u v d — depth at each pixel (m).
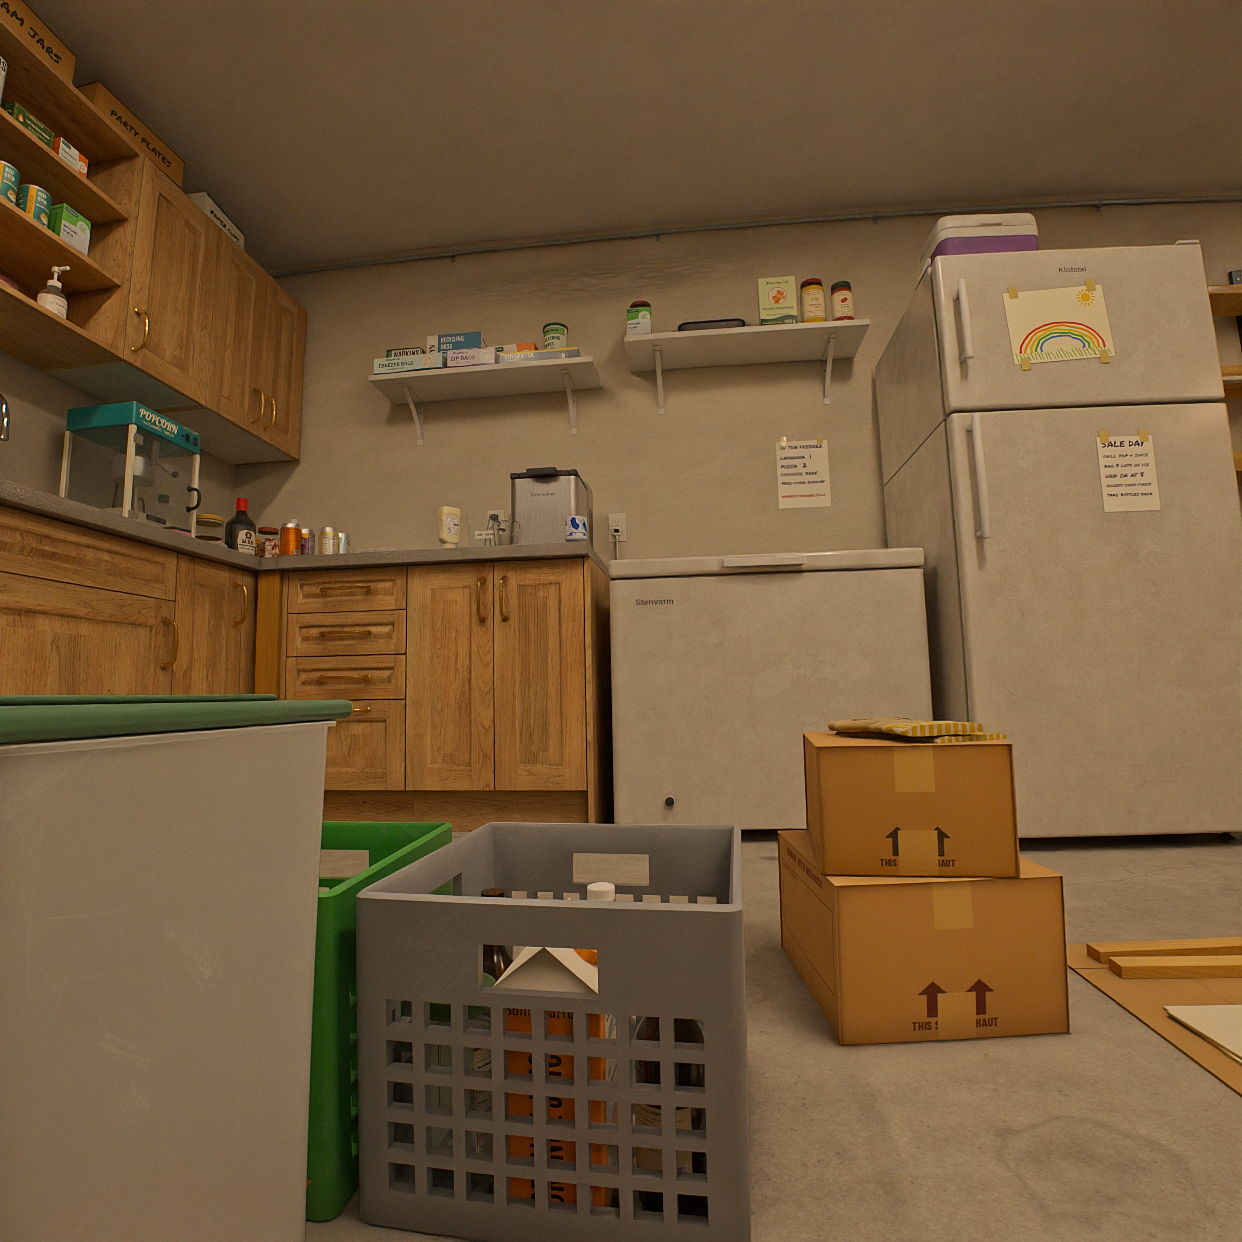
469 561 2.162
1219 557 1.729
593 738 2.073
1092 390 1.812
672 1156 0.506
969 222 2.147
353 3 1.831
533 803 2.129
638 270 2.820
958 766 0.861
